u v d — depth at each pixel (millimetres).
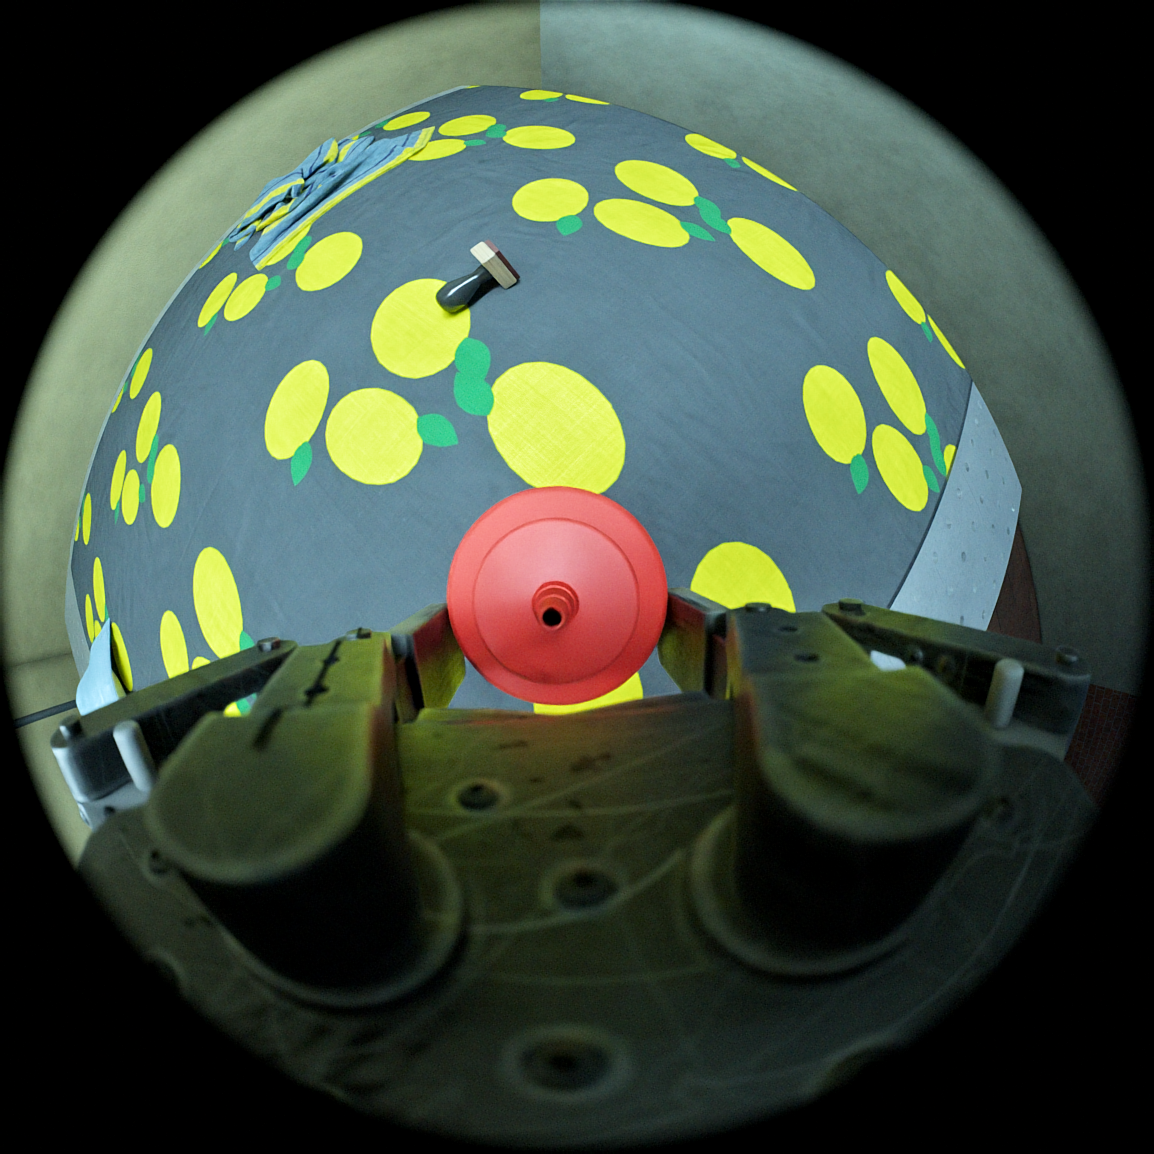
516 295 245
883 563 259
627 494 252
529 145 236
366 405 245
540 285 245
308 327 239
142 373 225
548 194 241
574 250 244
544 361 247
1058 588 924
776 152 779
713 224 246
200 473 240
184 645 244
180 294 221
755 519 254
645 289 247
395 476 247
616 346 248
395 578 249
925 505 259
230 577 245
